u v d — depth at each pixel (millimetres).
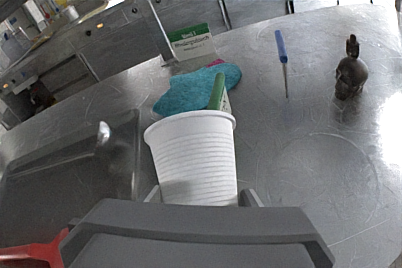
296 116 324
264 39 496
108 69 1894
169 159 150
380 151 219
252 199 132
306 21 483
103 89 652
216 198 139
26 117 2290
